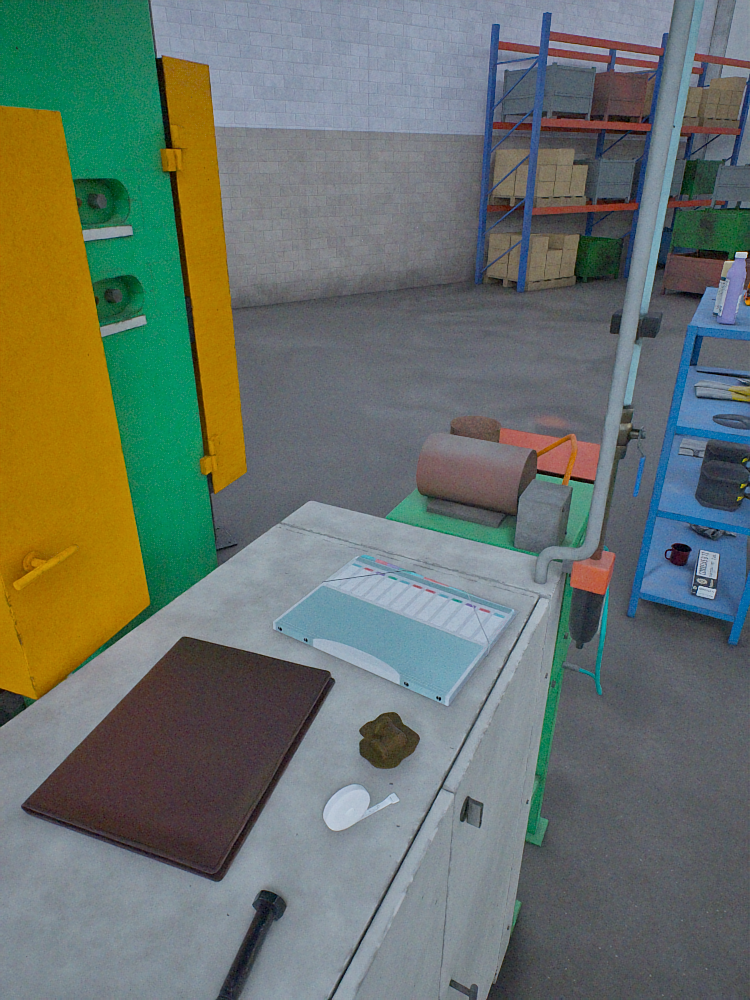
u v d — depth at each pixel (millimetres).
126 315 1170
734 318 2431
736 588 2957
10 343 784
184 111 1194
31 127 764
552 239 11074
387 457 4644
